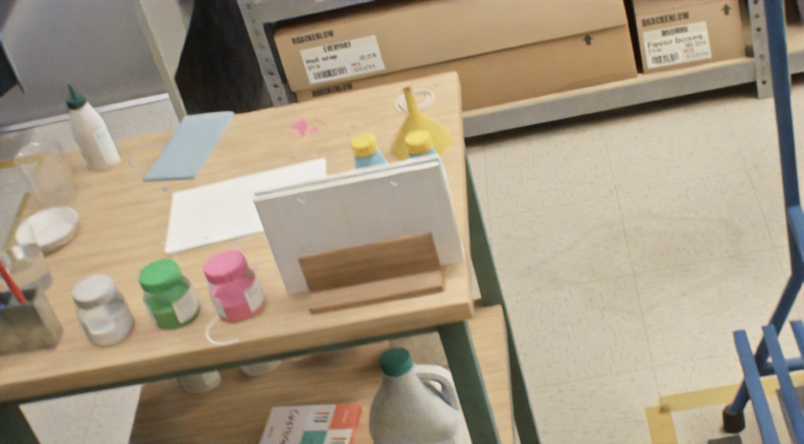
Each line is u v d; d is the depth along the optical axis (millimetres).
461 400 1785
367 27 3313
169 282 1726
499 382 2185
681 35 3331
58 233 2008
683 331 2796
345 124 2078
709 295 2866
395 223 1681
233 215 1936
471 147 3541
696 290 2888
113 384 1778
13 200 3877
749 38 3424
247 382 2331
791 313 2764
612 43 3344
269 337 1704
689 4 3289
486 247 2271
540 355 2839
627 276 2978
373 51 3351
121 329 1759
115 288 1755
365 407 2211
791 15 3466
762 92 3392
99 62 4479
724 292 2862
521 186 3347
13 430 1821
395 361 1900
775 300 2806
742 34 3322
